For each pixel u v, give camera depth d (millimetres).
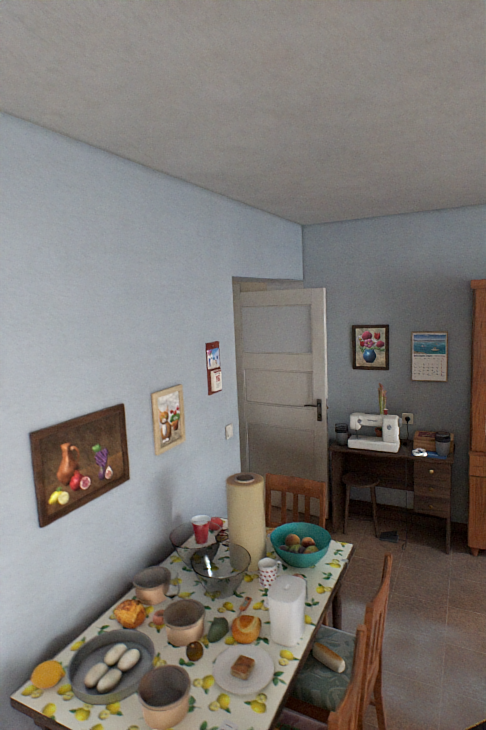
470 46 1163
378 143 1882
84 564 1773
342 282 3857
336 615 2204
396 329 3715
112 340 1887
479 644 2523
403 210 3443
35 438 1537
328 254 3877
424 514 3771
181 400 2314
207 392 2581
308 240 3937
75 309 1707
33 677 1438
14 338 1481
